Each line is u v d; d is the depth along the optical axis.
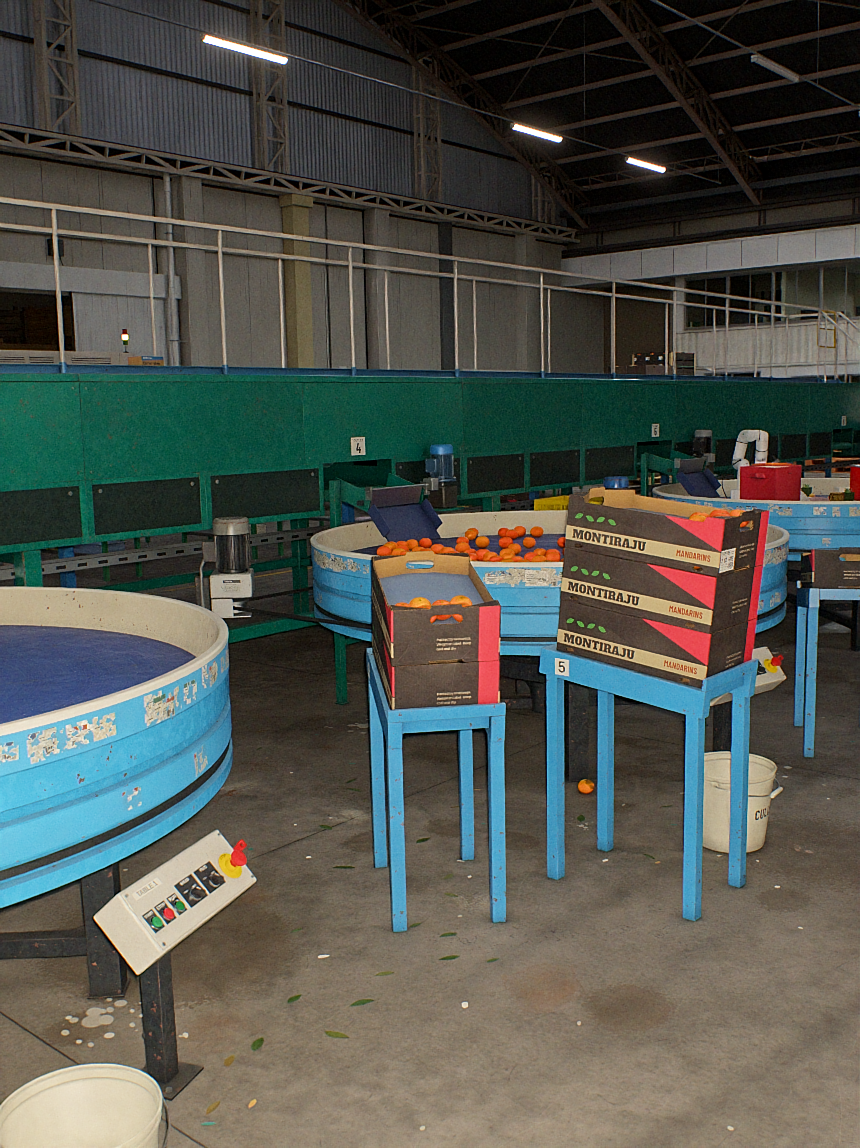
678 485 7.982
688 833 3.208
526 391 6.816
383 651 3.260
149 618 3.465
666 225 29.486
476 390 6.455
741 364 28.896
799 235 26.896
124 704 2.267
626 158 22.973
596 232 30.674
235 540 4.881
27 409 4.375
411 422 6.060
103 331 20.569
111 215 6.838
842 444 10.705
